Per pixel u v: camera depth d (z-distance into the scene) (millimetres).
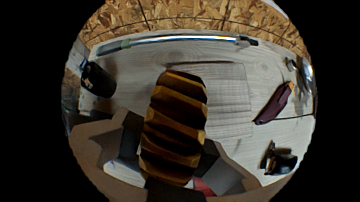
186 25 321
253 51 291
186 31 304
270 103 253
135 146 50
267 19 230
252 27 289
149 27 321
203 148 60
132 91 275
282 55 291
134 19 274
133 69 286
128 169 240
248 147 247
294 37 234
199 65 241
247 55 288
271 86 272
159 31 306
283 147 240
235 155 245
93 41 316
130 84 279
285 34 253
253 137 251
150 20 291
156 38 278
